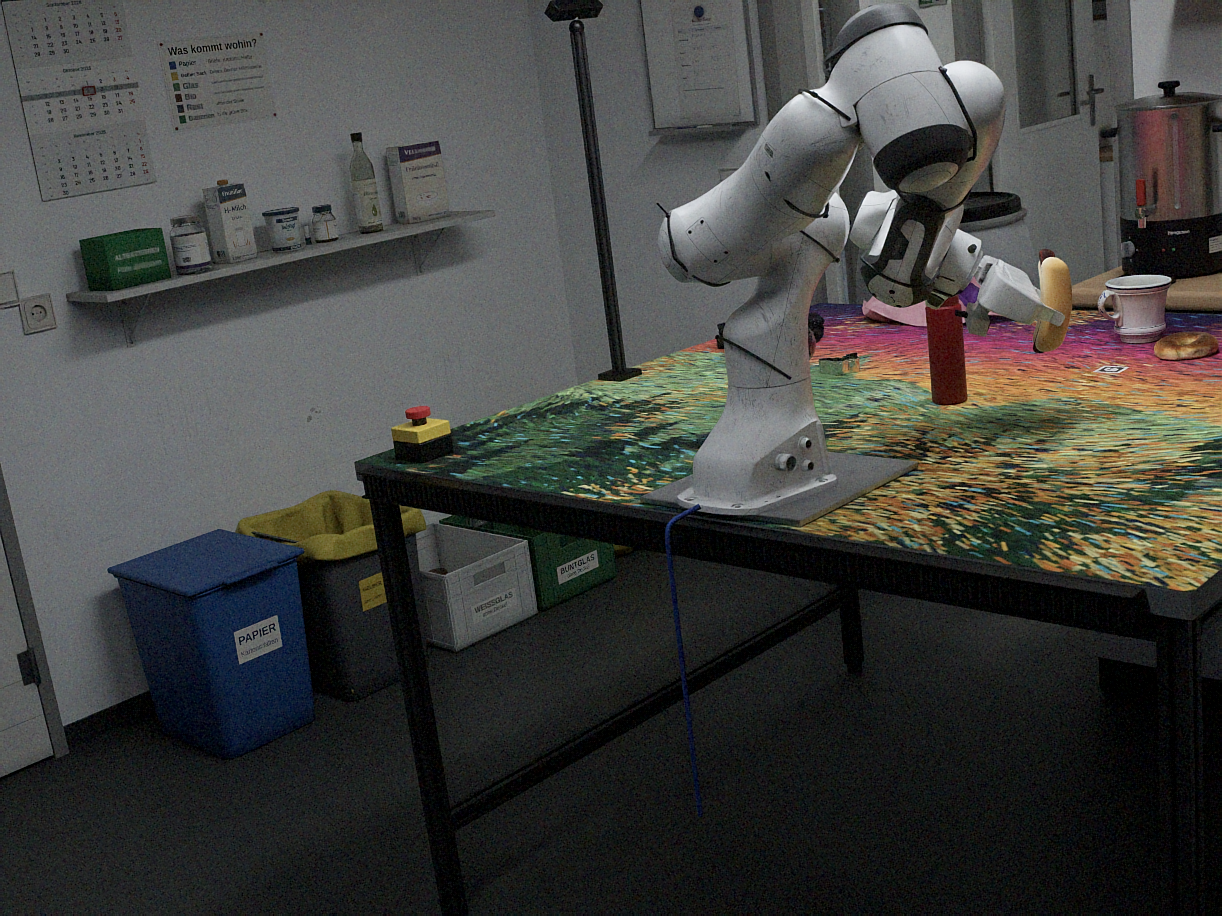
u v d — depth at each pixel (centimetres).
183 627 341.0
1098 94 715.3
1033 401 230.8
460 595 393.6
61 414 355.4
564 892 275.3
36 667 353.7
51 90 345.6
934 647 361.2
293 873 294.0
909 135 162.1
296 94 394.2
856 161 582.1
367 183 397.5
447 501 227.4
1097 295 295.9
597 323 466.0
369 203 398.7
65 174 350.0
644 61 424.4
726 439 195.6
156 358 372.1
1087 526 173.7
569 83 446.5
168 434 376.5
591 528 207.0
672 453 227.5
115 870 303.5
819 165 169.3
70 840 318.6
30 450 350.7
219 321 384.0
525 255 458.2
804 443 195.6
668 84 418.9
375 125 413.5
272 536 371.9
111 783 343.7
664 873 277.4
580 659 381.4
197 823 319.4
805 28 577.8
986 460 204.0
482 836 299.3
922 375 256.4
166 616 345.2
